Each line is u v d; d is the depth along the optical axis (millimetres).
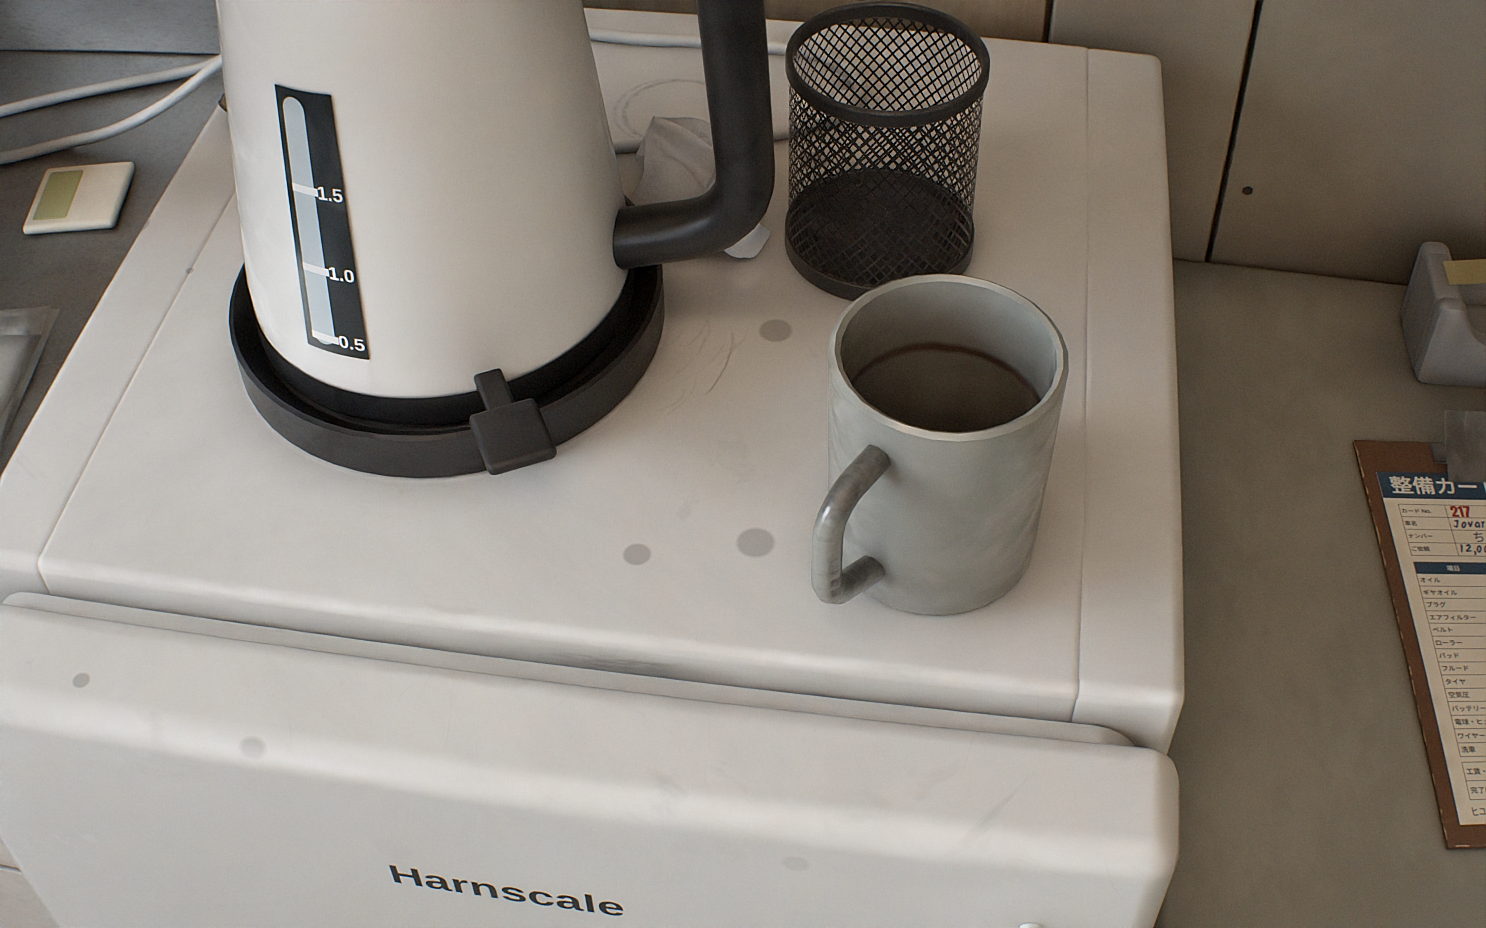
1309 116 897
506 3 562
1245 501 848
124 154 895
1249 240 965
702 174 781
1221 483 857
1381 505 841
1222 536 833
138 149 897
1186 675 777
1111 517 644
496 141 588
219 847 638
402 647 627
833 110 661
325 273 612
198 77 868
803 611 616
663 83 839
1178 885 703
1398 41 853
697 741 584
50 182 869
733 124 615
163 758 595
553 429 663
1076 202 772
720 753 580
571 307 651
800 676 607
